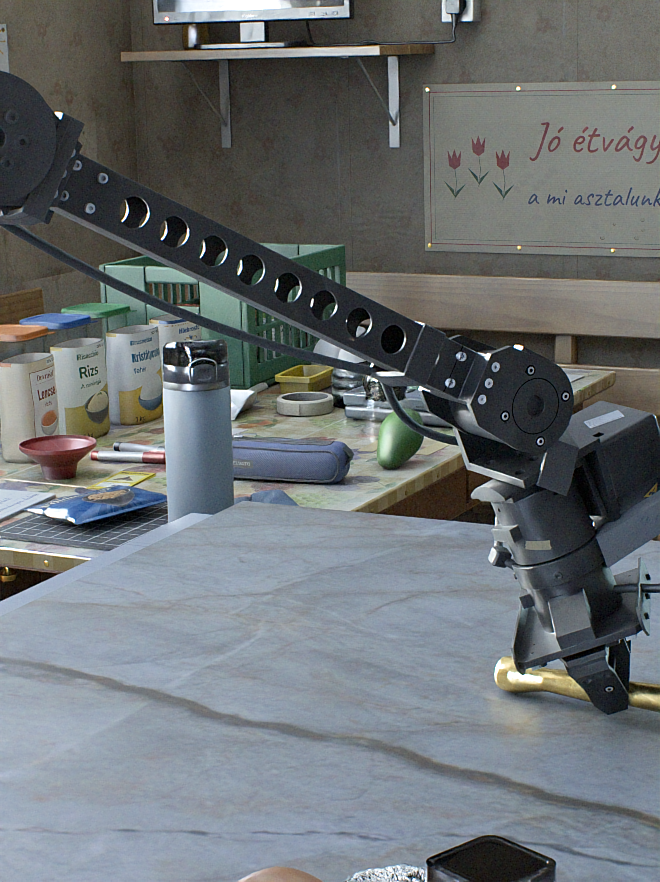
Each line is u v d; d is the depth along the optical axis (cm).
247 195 420.4
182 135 425.1
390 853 103.7
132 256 433.1
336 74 404.2
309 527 174.3
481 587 153.7
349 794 112.0
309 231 415.0
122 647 140.7
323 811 109.6
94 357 284.4
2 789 114.2
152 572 160.7
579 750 117.9
